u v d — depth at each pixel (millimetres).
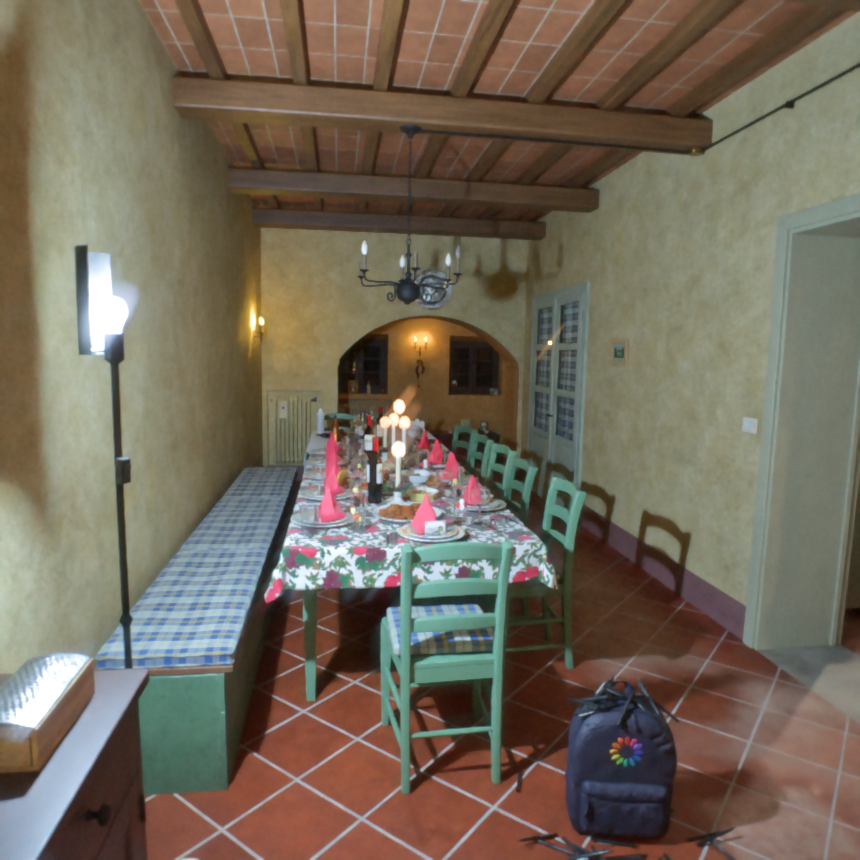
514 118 3458
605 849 1891
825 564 3244
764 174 3185
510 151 4548
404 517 2741
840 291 3064
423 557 2044
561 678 2941
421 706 2682
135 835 1218
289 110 3285
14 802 871
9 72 1591
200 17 2663
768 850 1900
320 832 1953
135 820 1220
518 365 7413
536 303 6841
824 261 3032
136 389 2659
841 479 3195
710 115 3651
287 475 5041
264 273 6868
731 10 2600
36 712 962
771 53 2815
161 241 3019
